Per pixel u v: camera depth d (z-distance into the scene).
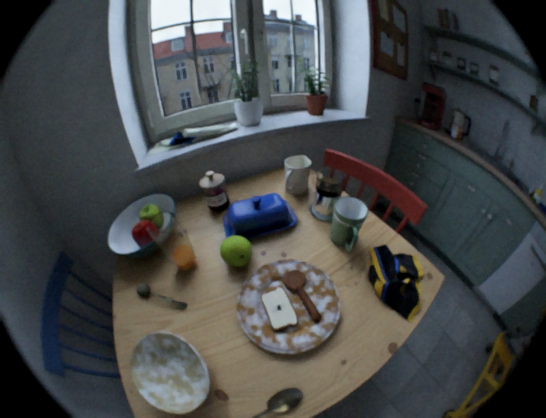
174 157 0.480
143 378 0.116
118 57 0.267
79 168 0.316
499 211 0.398
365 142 0.951
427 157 0.875
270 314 0.257
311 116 0.760
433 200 0.917
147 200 0.473
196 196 0.569
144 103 0.528
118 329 0.201
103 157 0.360
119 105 0.320
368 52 0.589
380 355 0.176
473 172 0.562
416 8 0.418
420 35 0.614
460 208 0.712
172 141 0.518
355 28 0.550
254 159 0.661
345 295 0.286
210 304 0.286
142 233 0.343
